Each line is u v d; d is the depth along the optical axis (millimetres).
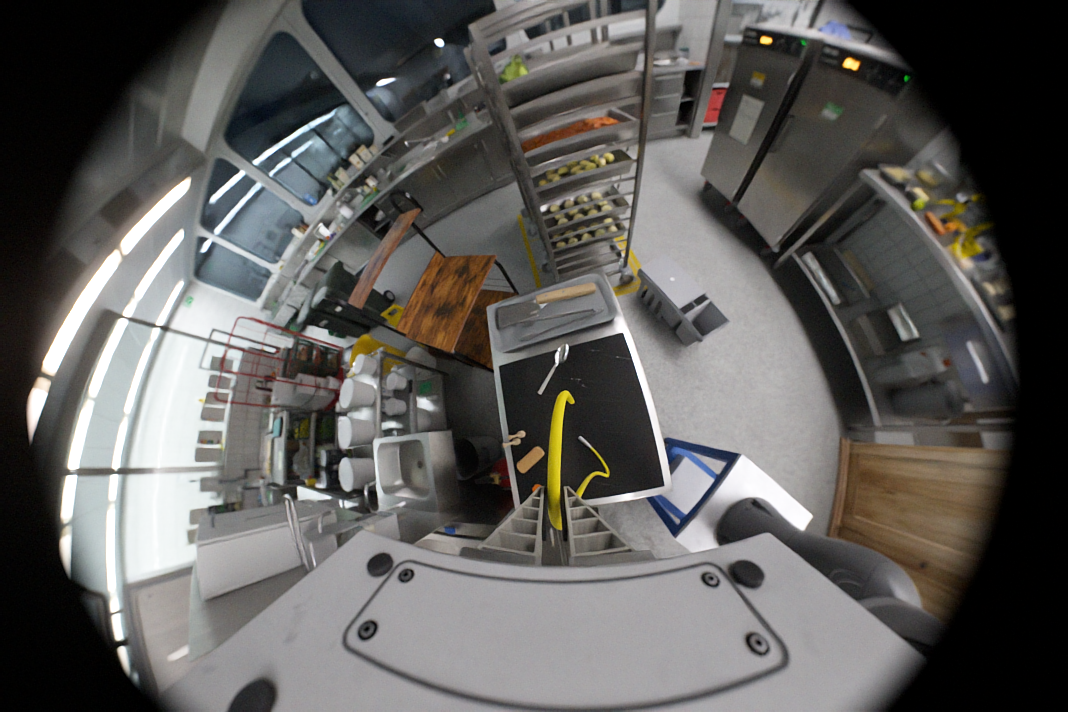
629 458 483
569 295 611
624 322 568
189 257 1376
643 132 460
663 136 1636
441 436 797
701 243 1281
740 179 877
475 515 609
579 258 1383
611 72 303
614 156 709
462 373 1774
